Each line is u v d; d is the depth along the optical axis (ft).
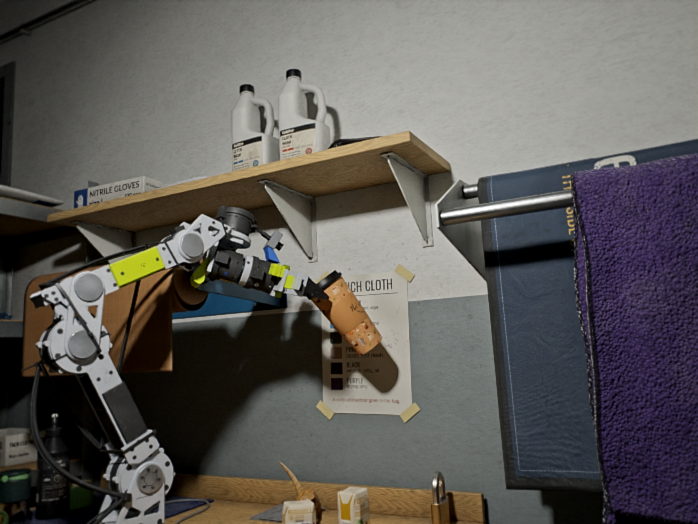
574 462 2.945
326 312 3.714
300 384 4.402
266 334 4.598
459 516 3.642
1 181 6.432
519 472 3.061
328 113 4.566
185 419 4.879
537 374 3.076
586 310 2.599
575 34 3.752
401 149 3.546
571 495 3.455
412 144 3.470
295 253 4.559
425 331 3.992
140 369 3.727
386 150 3.551
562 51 3.778
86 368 2.855
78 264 5.727
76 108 6.018
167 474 3.038
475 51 4.056
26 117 6.403
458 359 3.863
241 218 3.580
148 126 5.491
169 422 4.956
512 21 3.957
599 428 2.459
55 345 2.780
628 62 3.584
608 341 2.507
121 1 5.881
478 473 3.719
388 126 4.306
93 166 5.790
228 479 4.484
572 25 3.767
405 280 4.096
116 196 4.742
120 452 2.903
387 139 3.478
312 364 4.374
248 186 4.150
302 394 4.384
